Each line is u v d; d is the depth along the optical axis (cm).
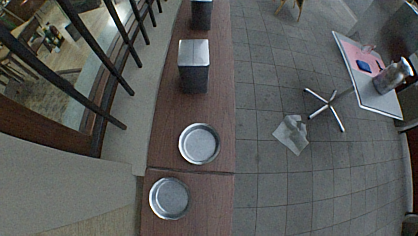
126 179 37.5
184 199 40.0
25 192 9.9
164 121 48.1
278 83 155.7
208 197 40.4
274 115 143.0
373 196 106.5
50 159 14.6
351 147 129.2
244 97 149.6
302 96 150.5
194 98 50.8
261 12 202.0
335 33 89.7
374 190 108.8
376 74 77.1
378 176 114.0
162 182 40.7
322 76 161.0
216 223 37.8
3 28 7.3
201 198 40.3
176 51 58.0
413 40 67.6
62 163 16.8
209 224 37.7
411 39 69.2
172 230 37.0
